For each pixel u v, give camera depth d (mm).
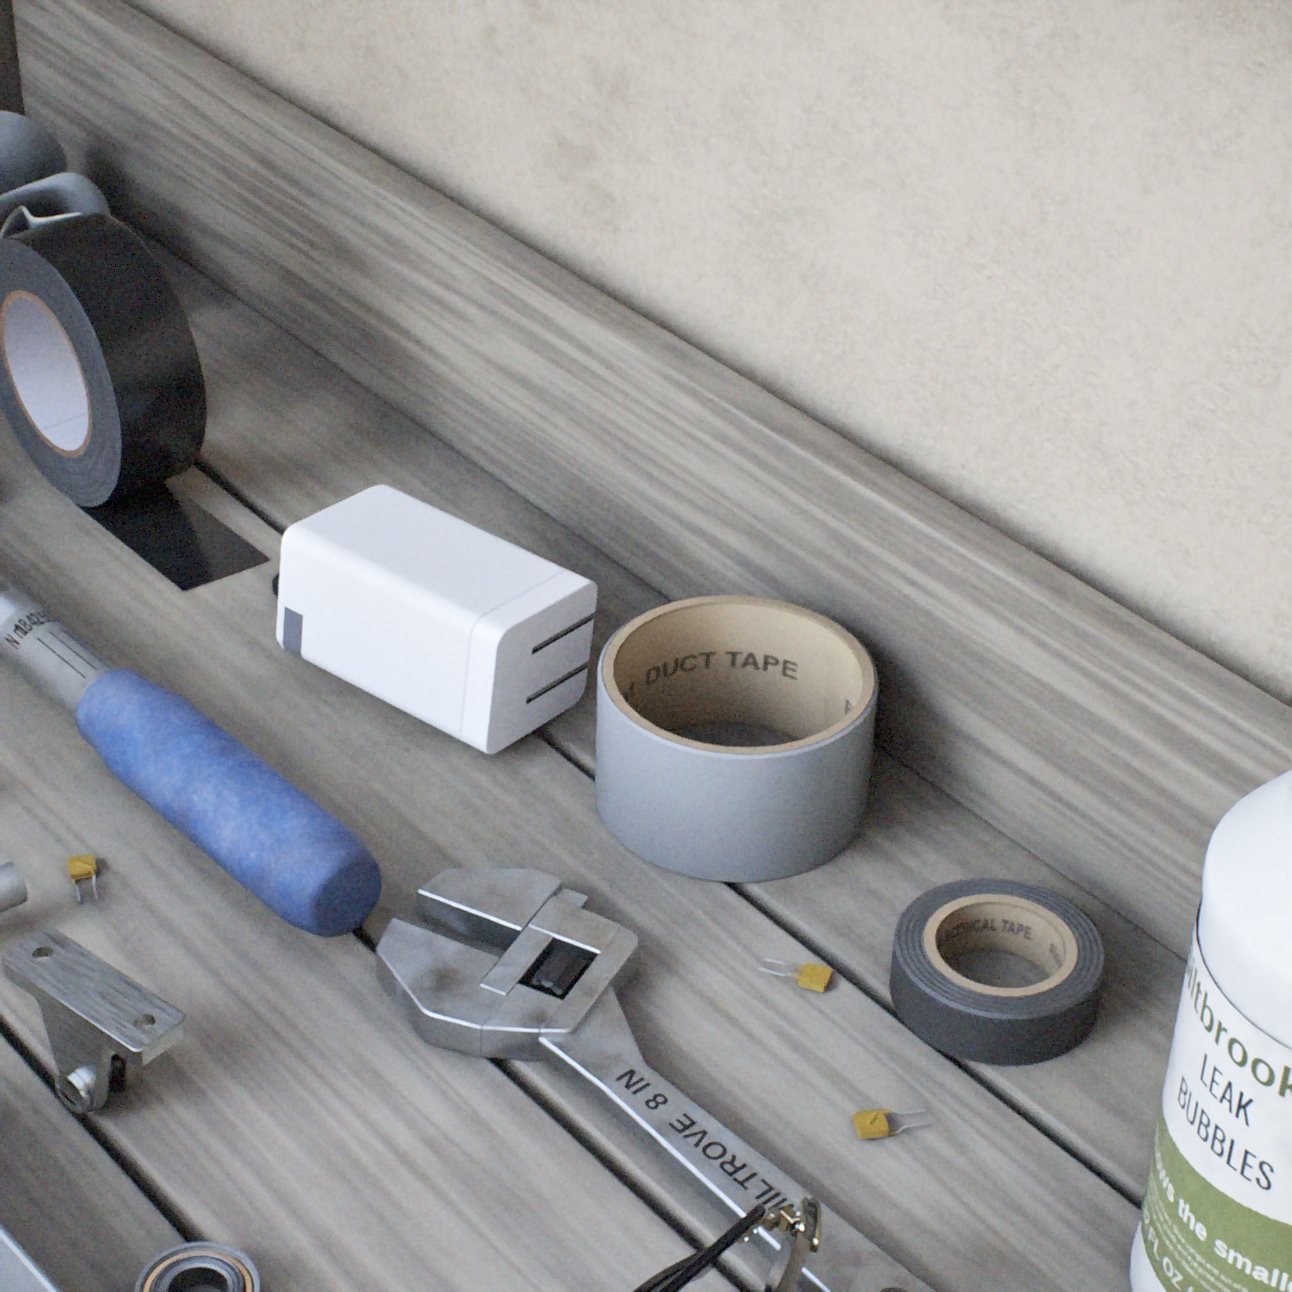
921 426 858
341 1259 692
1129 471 792
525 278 940
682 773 798
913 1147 730
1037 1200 715
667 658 860
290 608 882
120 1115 732
